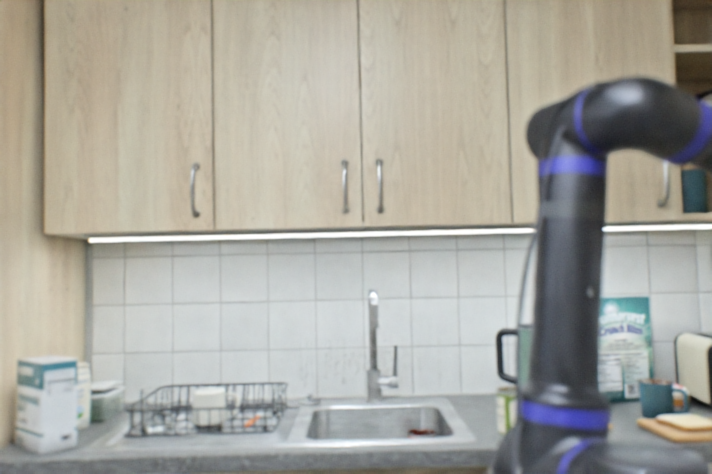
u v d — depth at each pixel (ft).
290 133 5.683
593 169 3.622
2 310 5.109
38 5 5.818
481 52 5.732
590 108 3.458
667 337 6.632
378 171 5.526
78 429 5.406
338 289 6.659
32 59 5.679
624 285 6.666
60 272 6.104
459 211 5.640
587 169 3.615
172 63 5.722
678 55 5.946
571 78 5.718
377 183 5.655
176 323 6.635
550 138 3.739
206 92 5.705
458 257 6.683
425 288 6.661
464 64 5.725
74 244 6.416
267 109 5.696
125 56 5.725
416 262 6.678
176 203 5.642
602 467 2.974
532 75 5.719
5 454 4.762
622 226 5.764
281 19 5.749
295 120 5.690
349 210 5.632
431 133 5.685
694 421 4.894
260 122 5.689
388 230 5.753
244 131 5.683
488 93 5.708
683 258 6.685
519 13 5.755
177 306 6.647
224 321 6.637
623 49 5.735
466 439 4.789
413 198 5.647
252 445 4.763
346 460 4.577
